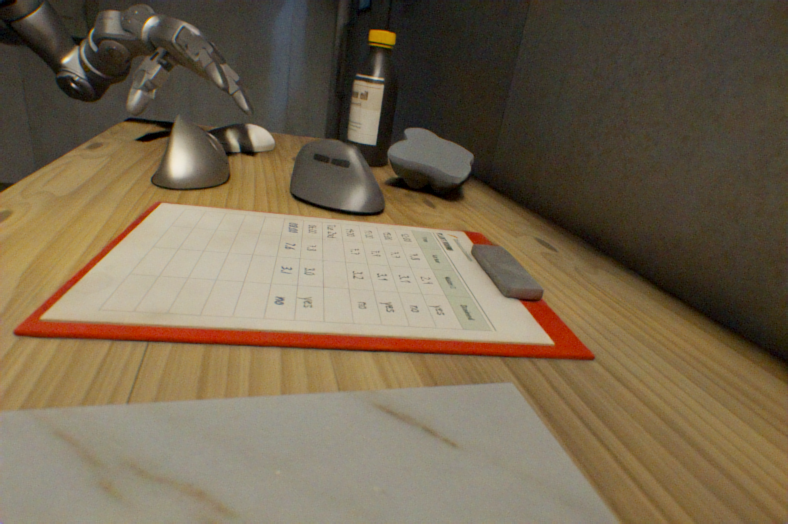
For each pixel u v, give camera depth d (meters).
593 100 0.553
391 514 0.174
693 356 0.326
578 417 0.245
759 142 0.371
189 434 0.195
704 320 0.387
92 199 0.431
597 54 0.549
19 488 0.162
